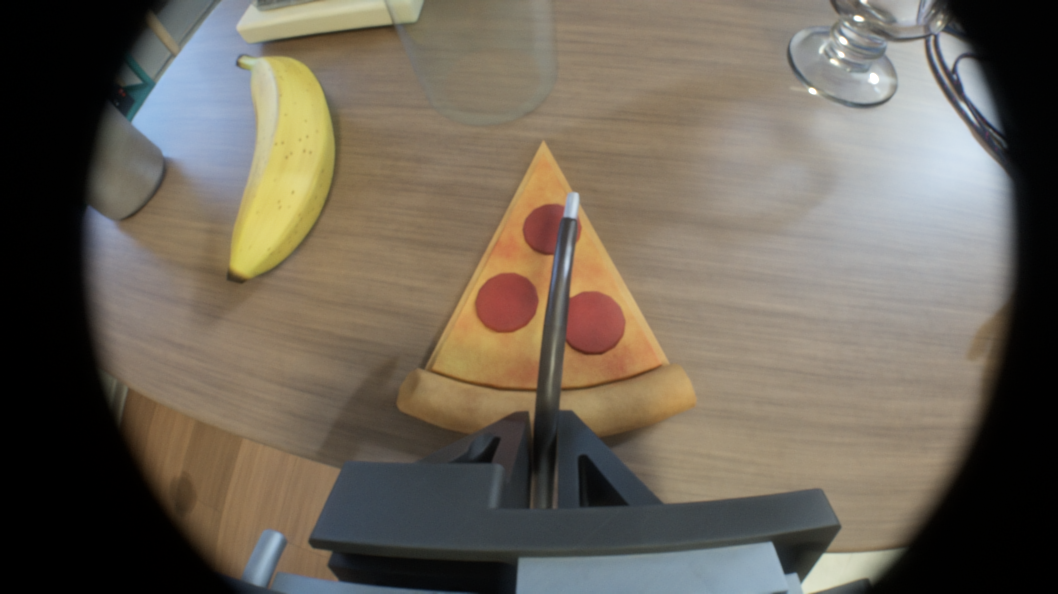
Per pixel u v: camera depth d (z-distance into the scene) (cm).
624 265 18.6
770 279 17.8
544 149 21.0
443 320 18.1
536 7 26.9
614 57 24.3
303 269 19.7
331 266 19.6
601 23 25.8
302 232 19.2
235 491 96.6
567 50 24.8
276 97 19.7
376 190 21.3
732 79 23.0
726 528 5.8
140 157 21.0
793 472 14.5
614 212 19.8
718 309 17.4
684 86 22.9
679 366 15.1
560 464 10.0
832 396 15.5
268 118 19.6
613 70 23.8
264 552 6.0
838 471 14.3
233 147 23.7
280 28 26.4
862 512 13.5
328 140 20.5
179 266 20.3
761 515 5.9
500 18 26.7
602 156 21.2
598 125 22.1
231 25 30.0
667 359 16.7
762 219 19.1
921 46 23.7
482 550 5.8
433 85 24.4
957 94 21.8
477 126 22.7
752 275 17.9
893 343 16.1
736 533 5.7
